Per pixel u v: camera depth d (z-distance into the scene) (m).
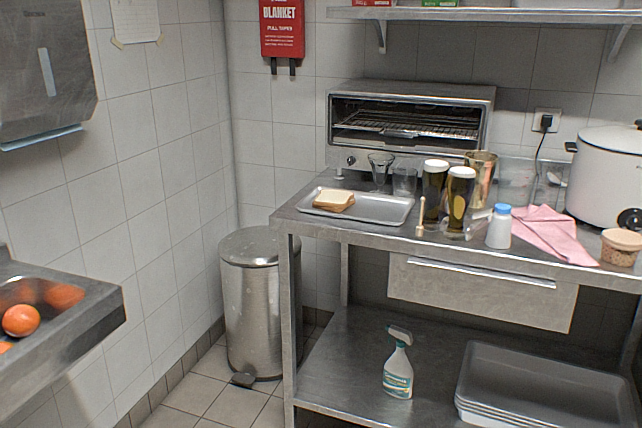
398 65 1.826
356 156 1.651
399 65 1.824
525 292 1.244
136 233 1.693
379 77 1.867
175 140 1.819
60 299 1.165
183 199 1.919
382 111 1.845
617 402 1.647
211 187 2.094
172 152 1.813
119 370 1.714
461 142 1.653
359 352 1.945
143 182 1.689
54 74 1.151
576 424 1.562
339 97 1.595
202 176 2.018
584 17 1.329
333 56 1.899
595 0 1.353
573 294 1.202
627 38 1.547
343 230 1.358
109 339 1.644
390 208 1.484
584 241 1.291
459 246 1.261
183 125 1.851
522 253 1.228
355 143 1.639
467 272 1.243
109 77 1.479
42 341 0.950
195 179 1.975
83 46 1.215
